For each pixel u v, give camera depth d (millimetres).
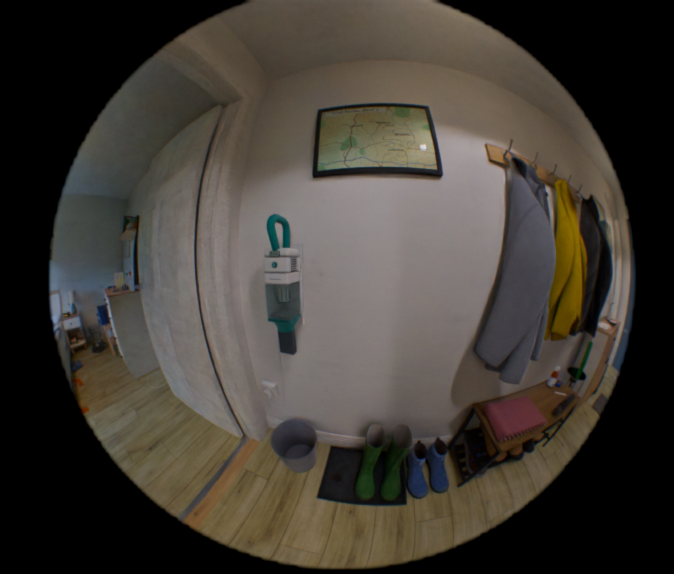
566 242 262
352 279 555
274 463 495
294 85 487
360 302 559
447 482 298
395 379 569
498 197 413
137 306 799
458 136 409
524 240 312
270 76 464
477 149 400
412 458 467
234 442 558
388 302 541
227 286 560
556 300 317
